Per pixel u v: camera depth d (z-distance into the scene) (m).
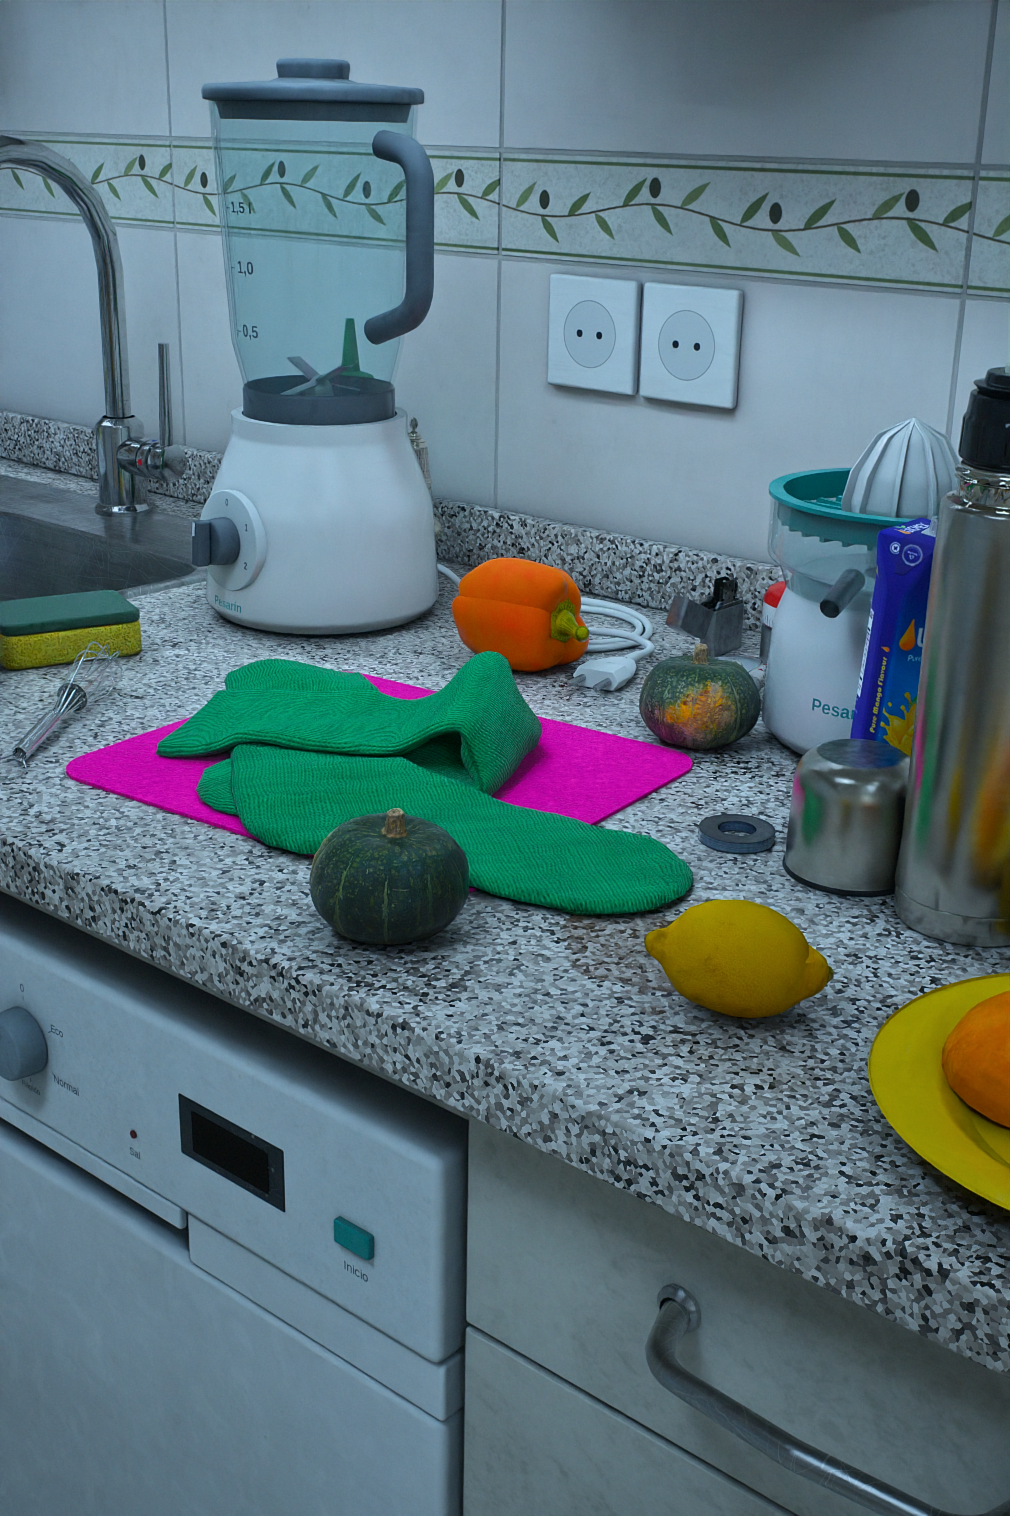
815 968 0.710
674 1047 0.700
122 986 0.920
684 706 1.009
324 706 1.036
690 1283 0.701
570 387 1.352
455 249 1.392
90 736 1.034
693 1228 0.692
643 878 0.838
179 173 1.582
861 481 0.992
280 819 0.890
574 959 0.772
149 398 1.693
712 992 0.704
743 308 1.233
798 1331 0.670
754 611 1.271
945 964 0.775
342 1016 0.741
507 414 1.401
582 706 1.107
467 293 1.396
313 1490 0.914
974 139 1.093
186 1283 0.944
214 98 1.143
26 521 1.580
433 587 1.283
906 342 1.158
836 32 1.135
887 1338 0.642
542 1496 0.799
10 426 1.826
